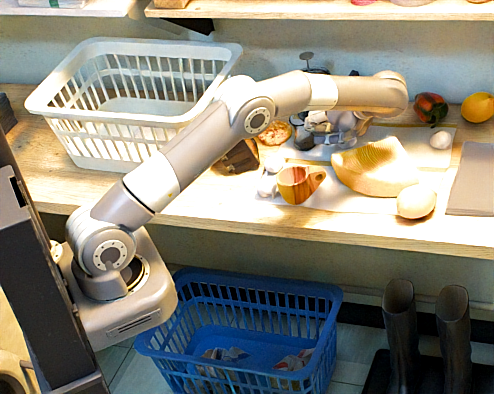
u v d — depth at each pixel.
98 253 1.926
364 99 2.120
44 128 2.864
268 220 2.347
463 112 2.461
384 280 3.092
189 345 3.282
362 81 2.122
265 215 2.364
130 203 1.925
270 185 2.383
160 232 3.328
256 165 2.527
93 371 2.040
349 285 3.058
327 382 3.078
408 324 2.814
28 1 2.501
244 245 3.220
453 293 2.814
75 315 1.998
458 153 2.405
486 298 2.986
